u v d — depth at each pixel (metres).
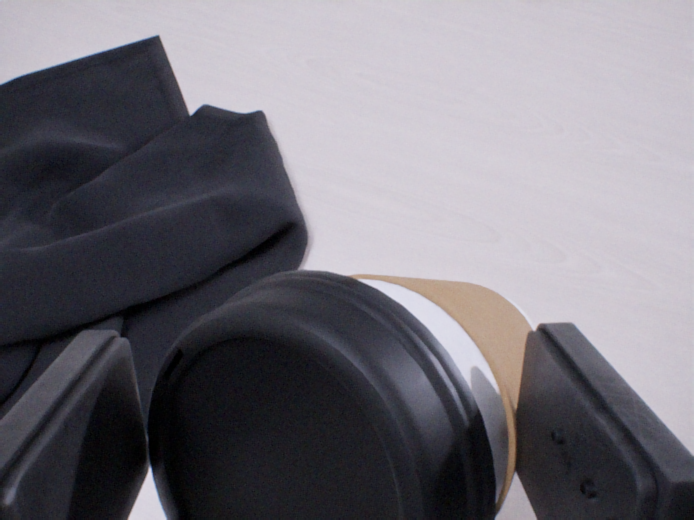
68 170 0.301
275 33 0.357
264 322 0.081
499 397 0.096
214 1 0.371
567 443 0.077
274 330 0.081
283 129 0.323
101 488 0.080
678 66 0.340
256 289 0.095
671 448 0.061
